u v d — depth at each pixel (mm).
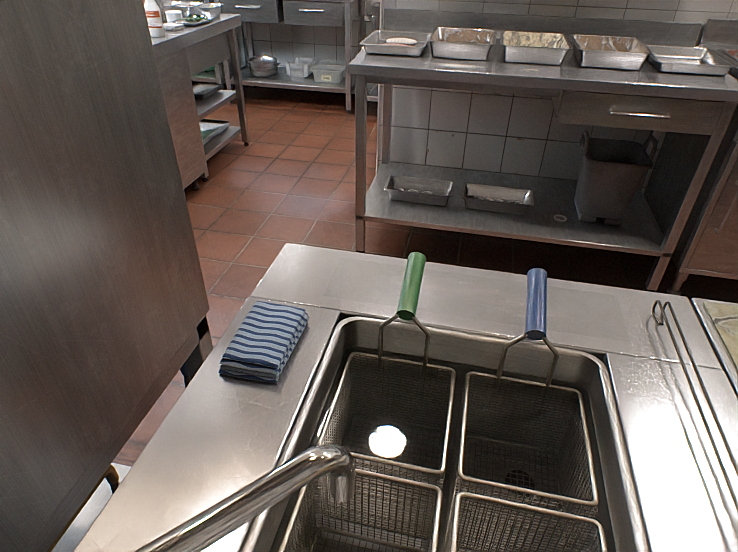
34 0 478
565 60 1982
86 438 634
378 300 686
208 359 590
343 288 707
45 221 525
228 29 2996
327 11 3747
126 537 420
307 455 305
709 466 484
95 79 566
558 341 624
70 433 605
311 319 651
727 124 1752
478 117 2600
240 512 278
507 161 2696
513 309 674
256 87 4758
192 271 831
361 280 723
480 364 649
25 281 511
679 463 486
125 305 673
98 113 578
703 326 659
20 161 487
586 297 698
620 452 496
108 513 437
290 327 603
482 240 2549
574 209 2357
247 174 3159
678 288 2178
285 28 4446
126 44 607
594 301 691
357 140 2083
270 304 637
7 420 514
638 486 466
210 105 3097
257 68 4274
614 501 484
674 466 483
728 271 2030
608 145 2282
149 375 751
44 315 541
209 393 548
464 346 638
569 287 717
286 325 606
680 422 526
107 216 615
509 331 638
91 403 634
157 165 699
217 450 490
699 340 630
